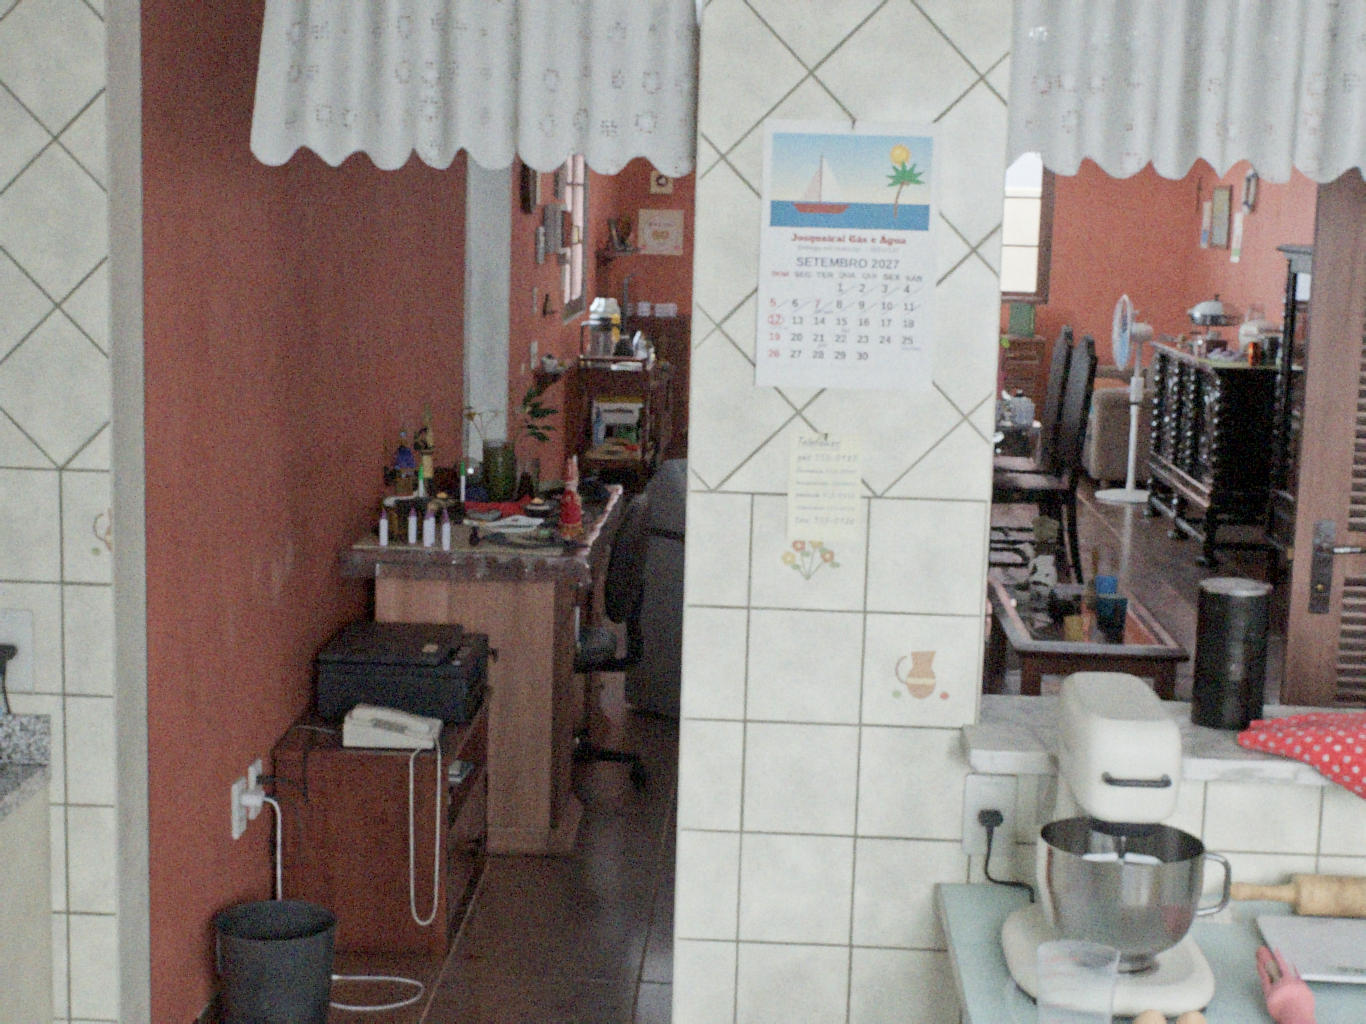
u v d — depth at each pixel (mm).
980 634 2972
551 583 5444
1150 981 2544
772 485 2953
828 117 2874
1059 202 14424
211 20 4089
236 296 4350
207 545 4192
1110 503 12256
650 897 5221
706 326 2923
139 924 3198
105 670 3036
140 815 3184
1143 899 2491
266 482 4665
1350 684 4231
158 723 3895
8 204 2941
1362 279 4093
